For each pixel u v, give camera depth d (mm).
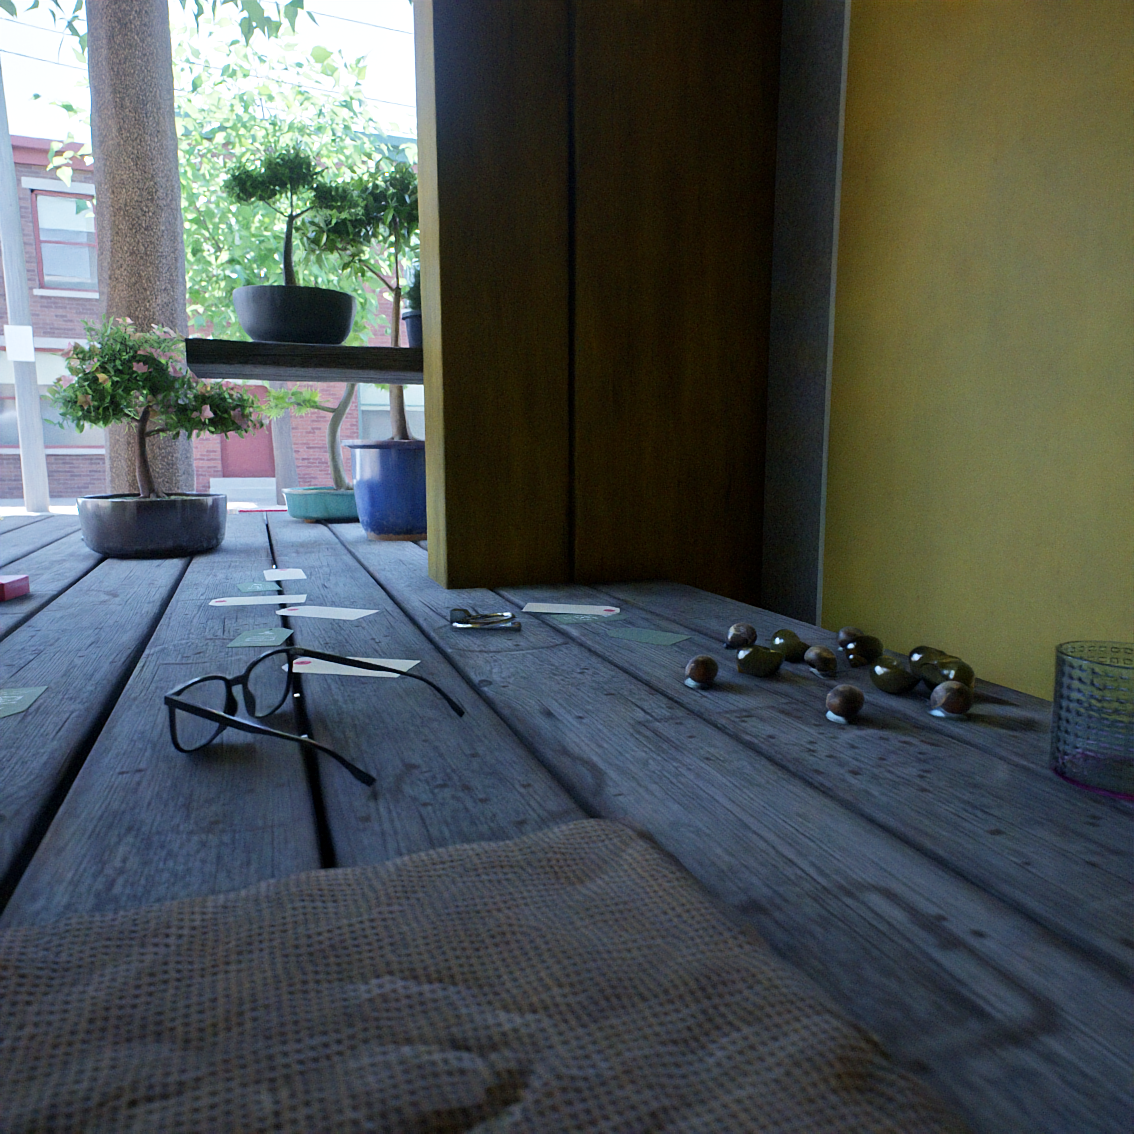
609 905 358
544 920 348
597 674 781
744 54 1280
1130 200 805
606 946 329
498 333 1217
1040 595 911
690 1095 258
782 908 388
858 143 1145
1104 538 841
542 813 486
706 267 1303
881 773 546
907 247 1068
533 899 367
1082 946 370
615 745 596
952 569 1022
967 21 972
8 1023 295
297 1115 250
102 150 3132
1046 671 909
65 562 1533
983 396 969
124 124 3112
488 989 307
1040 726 639
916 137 1048
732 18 1266
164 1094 259
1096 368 841
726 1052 276
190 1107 255
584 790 520
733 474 1366
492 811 488
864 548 1167
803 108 1253
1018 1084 284
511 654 855
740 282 1326
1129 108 803
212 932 343
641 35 1223
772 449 1362
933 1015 317
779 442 1343
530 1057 272
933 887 407
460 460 1222
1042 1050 300
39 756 580
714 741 604
